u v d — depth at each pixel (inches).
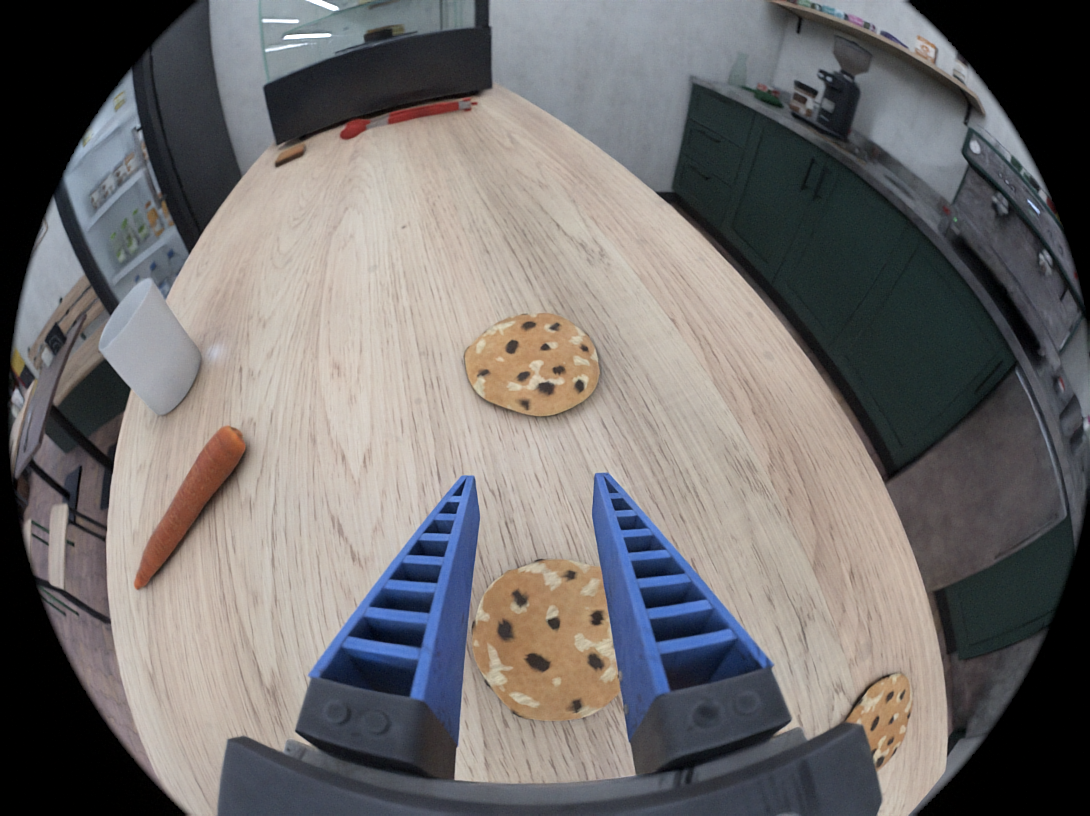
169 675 4.33
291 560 7.00
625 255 12.81
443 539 3.40
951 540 29.44
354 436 8.77
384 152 18.93
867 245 38.55
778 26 39.97
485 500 8.13
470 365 9.49
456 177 16.12
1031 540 13.44
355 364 9.92
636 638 2.44
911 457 39.25
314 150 21.27
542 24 40.29
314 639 6.13
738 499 8.28
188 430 8.47
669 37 45.30
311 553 7.16
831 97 35.48
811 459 8.85
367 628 2.45
